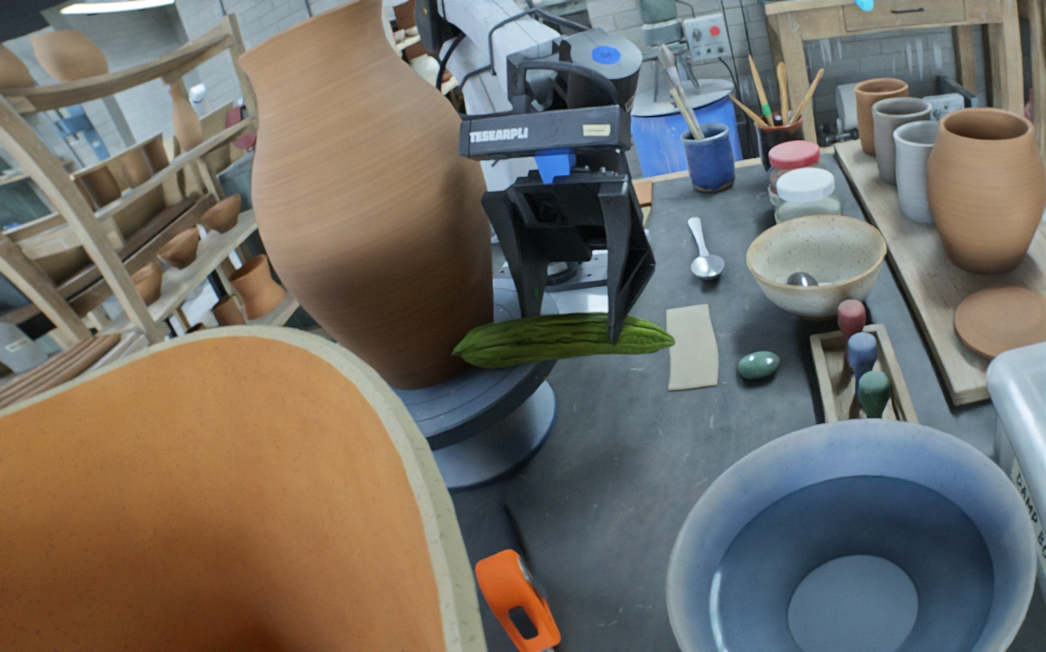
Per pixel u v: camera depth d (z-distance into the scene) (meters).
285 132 0.389
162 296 1.430
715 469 0.512
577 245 0.520
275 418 0.290
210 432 0.310
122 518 0.300
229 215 1.769
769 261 0.695
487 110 0.708
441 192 0.442
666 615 0.398
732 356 0.637
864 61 2.546
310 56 0.379
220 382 0.303
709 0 2.470
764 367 0.585
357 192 0.398
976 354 0.521
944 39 2.448
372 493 0.236
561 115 0.419
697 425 0.562
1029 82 2.488
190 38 2.578
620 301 0.488
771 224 0.861
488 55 0.614
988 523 0.327
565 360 0.695
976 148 0.546
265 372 0.286
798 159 0.808
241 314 1.980
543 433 0.585
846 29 1.933
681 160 2.244
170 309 1.334
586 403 0.623
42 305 1.212
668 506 0.488
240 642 0.301
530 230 0.510
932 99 2.115
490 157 0.443
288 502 0.303
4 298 1.301
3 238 1.142
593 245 0.528
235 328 0.294
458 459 0.561
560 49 0.494
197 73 5.766
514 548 0.472
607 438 0.573
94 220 1.089
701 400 0.590
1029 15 1.852
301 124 0.387
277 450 0.296
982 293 0.562
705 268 0.793
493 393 0.495
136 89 4.955
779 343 0.637
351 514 0.265
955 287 0.613
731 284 0.754
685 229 0.906
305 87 0.385
